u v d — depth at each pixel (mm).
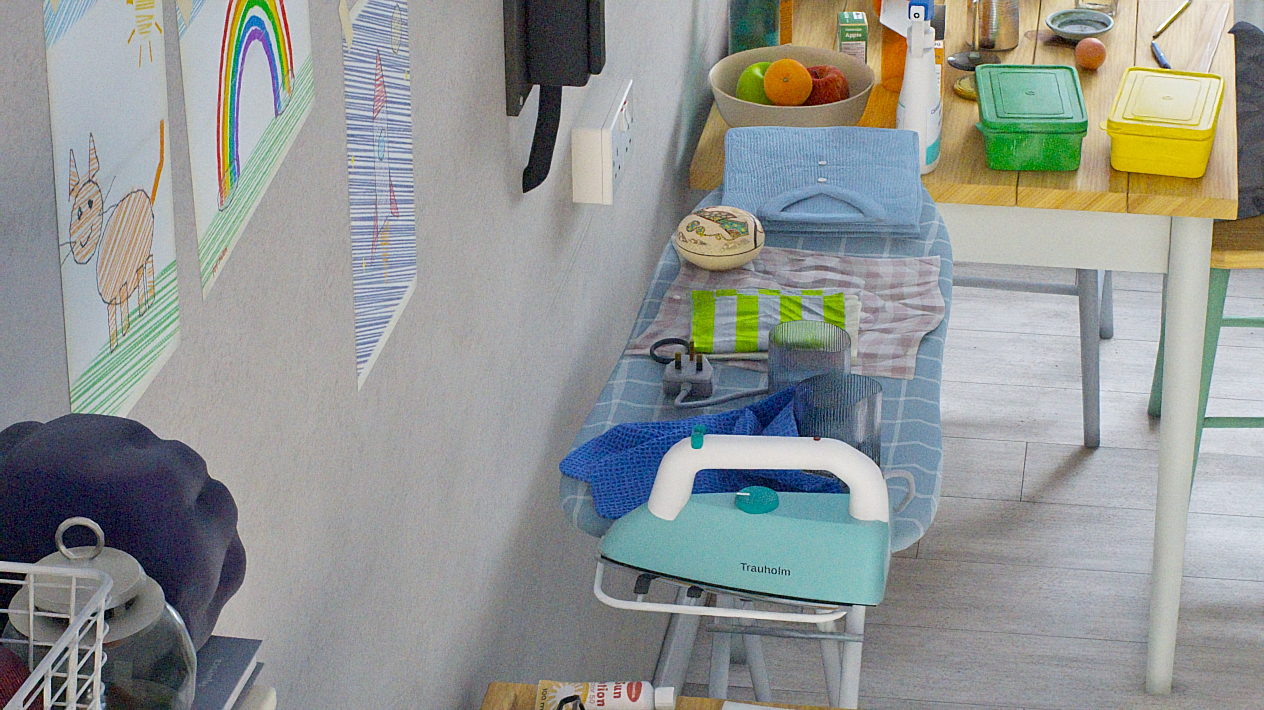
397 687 2729
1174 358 4200
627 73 3756
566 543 3537
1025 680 4481
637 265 3925
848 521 2999
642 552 3061
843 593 2997
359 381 2522
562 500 3195
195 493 1457
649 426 3281
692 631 4552
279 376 2282
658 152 4041
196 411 2081
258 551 2255
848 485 3000
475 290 2954
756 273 3629
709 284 3607
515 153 3104
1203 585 4694
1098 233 4158
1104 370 5308
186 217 2031
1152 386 5139
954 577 4733
